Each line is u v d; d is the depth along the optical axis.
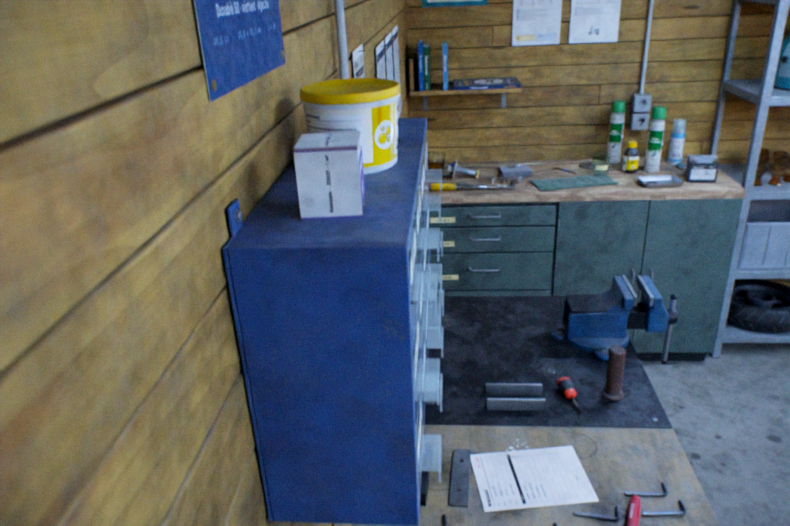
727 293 2.926
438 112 3.135
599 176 2.864
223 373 0.575
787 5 2.411
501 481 1.213
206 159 0.537
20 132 0.308
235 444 0.603
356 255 0.556
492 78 3.017
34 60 0.318
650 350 2.984
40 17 0.323
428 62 2.841
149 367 0.434
